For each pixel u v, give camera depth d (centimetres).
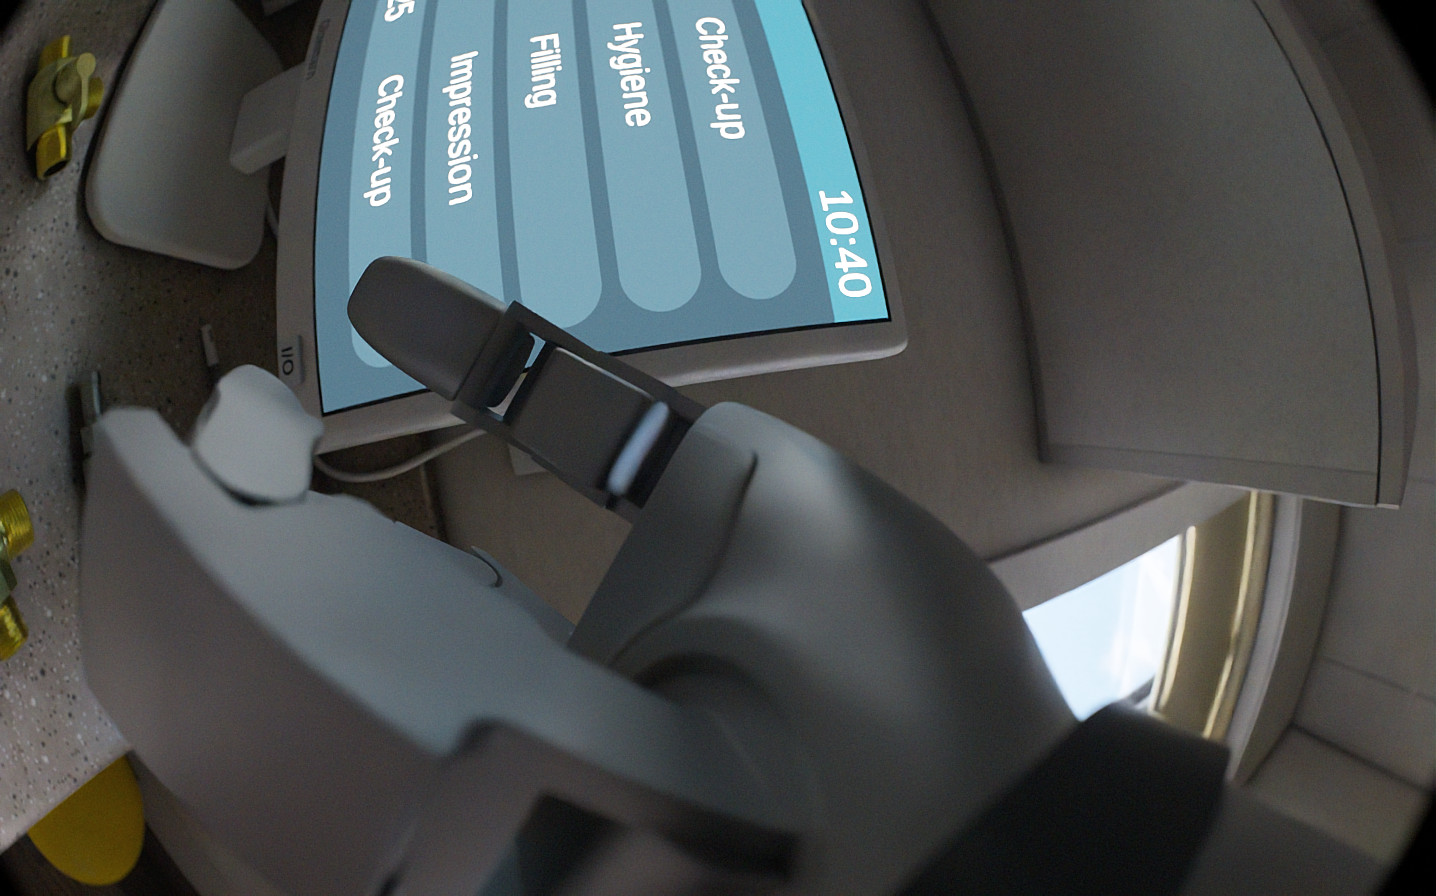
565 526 34.3
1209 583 55.5
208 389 18.6
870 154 34.8
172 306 15.4
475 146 16.4
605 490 8.8
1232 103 11.0
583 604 34.7
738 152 17.5
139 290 12.7
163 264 14.2
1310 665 59.6
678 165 17.3
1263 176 11.2
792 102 17.6
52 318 7.1
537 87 16.4
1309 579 52.4
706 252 17.7
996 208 36.3
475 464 33.3
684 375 18.1
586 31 16.4
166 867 29.0
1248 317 15.4
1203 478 20.6
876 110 34.6
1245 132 11.1
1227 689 59.4
